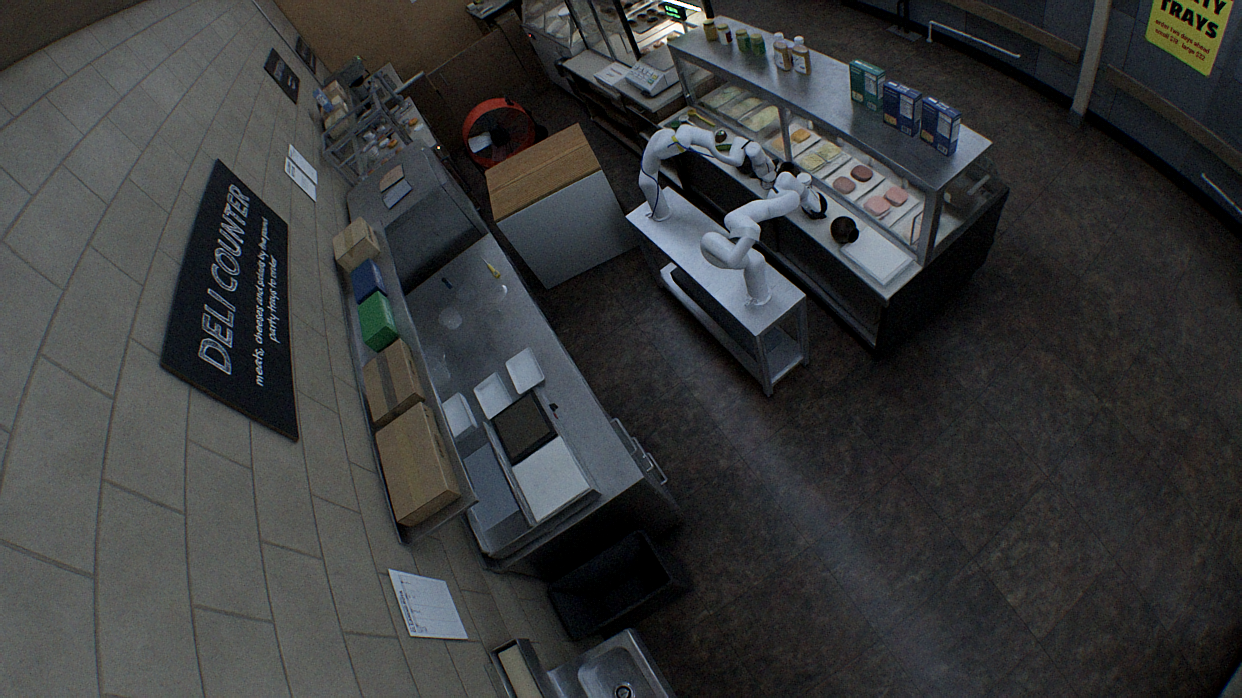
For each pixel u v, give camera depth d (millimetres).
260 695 650
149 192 1156
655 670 1577
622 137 4322
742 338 2798
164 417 860
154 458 771
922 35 3963
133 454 720
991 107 3256
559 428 2031
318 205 2645
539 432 2022
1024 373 2298
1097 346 2152
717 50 2576
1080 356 2181
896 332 2403
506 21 4732
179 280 1125
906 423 2459
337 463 1437
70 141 833
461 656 1311
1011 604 1780
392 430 1647
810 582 2248
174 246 1188
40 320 602
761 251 3351
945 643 1831
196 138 1596
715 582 2418
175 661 538
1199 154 1906
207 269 1288
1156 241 2197
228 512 896
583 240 3568
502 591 1839
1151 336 1995
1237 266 1786
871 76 1809
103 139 989
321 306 1990
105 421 685
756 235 1816
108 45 1120
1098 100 2594
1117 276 2255
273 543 971
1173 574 1383
